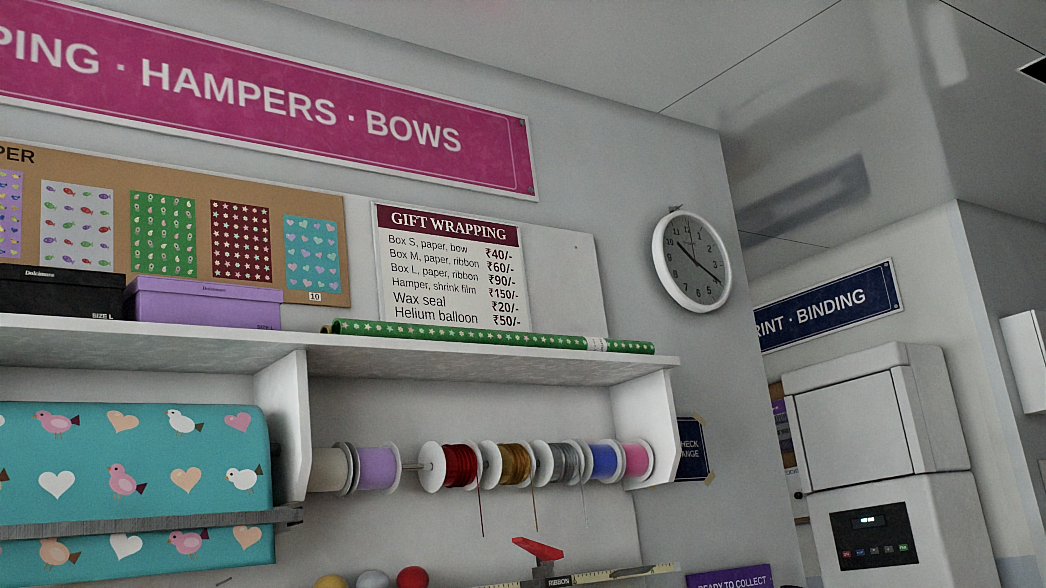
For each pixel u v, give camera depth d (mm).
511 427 1895
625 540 1991
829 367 3450
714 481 2240
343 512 1622
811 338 3898
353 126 1890
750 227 3505
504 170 2108
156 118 1637
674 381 2257
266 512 1358
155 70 1663
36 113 1523
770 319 4065
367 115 1919
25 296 1249
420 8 1946
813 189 3209
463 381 1850
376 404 1723
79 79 1574
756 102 2537
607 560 1945
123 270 1508
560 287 2091
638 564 1993
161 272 1544
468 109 2095
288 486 1453
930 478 3142
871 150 2947
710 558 2157
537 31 2080
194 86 1700
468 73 2140
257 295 1450
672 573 2072
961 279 3433
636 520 2053
